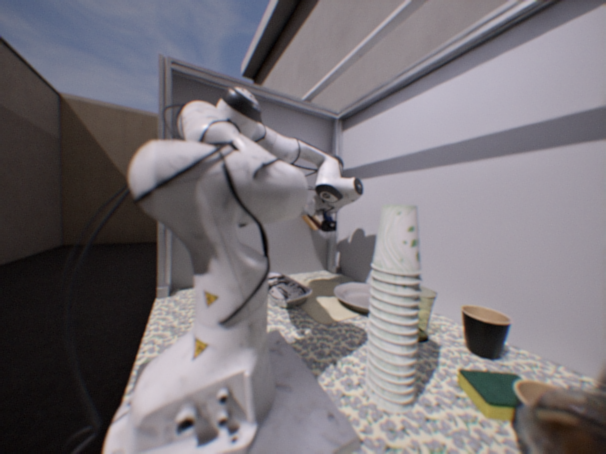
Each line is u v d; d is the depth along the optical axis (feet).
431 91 2.337
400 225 1.094
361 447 0.942
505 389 1.162
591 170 1.414
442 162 2.232
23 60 14.354
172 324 1.882
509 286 1.765
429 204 2.347
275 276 2.894
